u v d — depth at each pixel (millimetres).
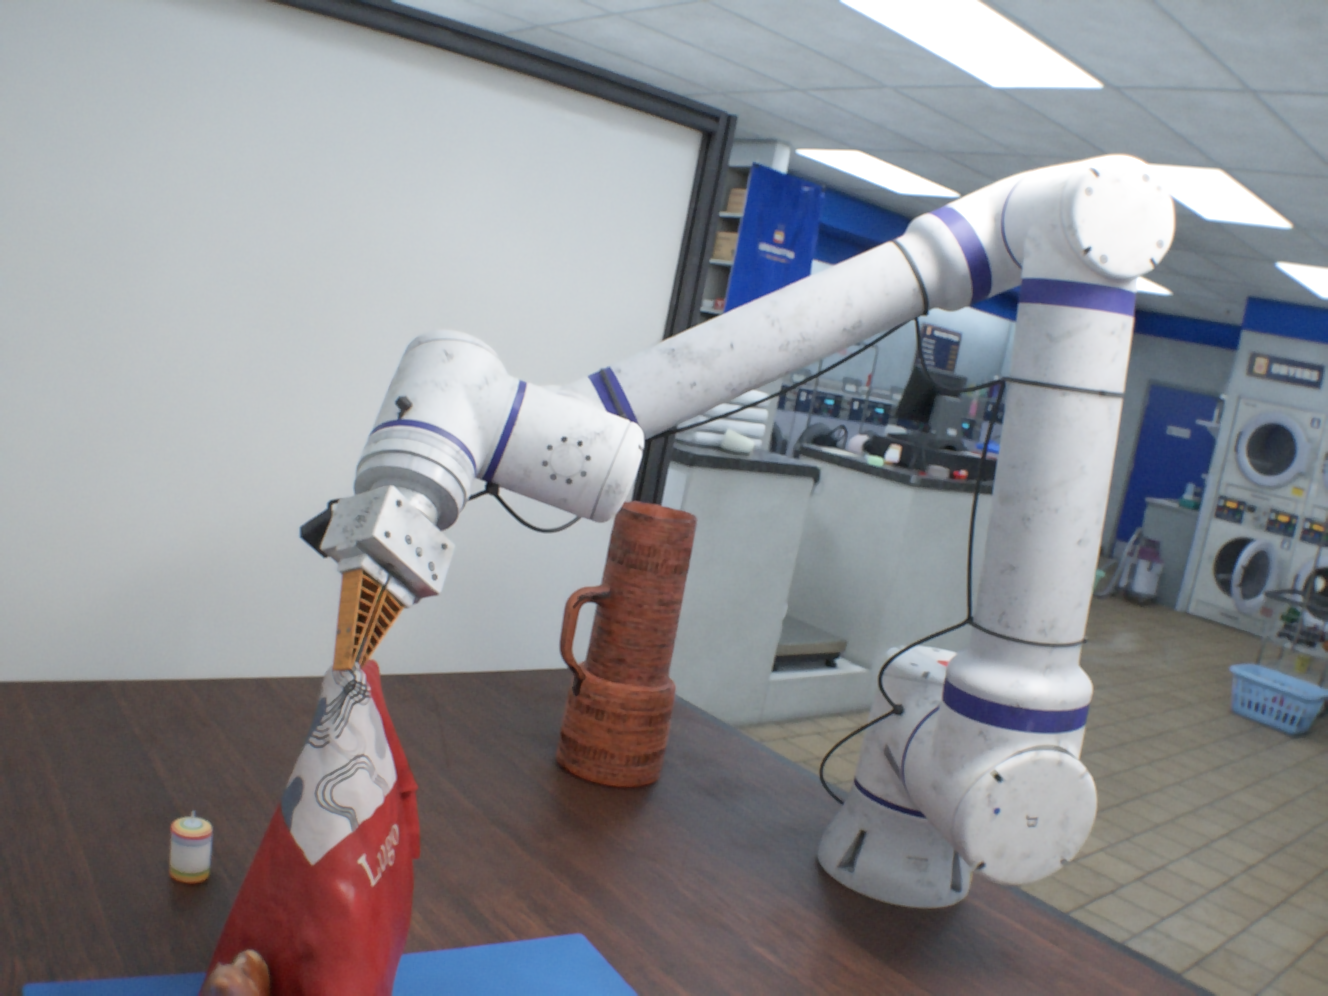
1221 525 9268
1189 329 11774
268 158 1456
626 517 1488
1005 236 1138
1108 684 6295
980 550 5257
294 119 1463
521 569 1885
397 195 1585
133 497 1460
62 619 1436
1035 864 1123
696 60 5431
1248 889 3598
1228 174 5205
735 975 1094
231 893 1048
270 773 1333
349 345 1601
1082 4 3478
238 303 1485
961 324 12885
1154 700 6107
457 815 1335
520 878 1212
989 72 4540
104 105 1304
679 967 1091
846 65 4968
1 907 918
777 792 1606
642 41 5242
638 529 1478
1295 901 3542
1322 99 3718
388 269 1608
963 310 12846
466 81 1601
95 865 1032
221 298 1468
